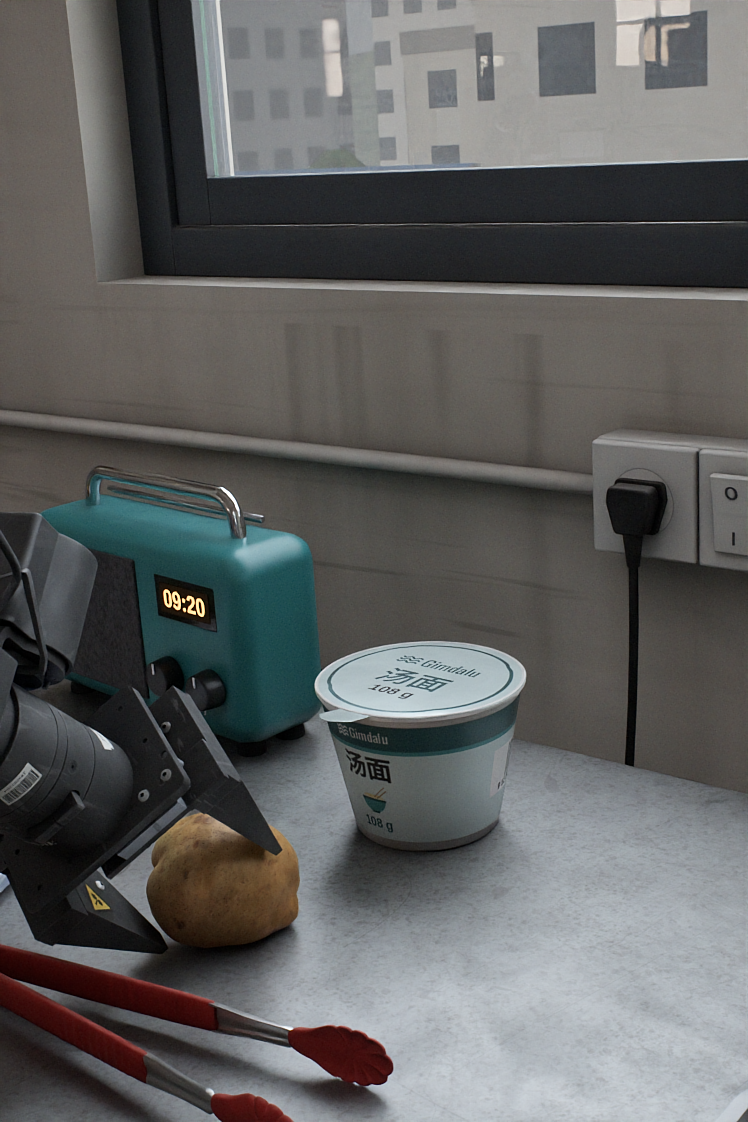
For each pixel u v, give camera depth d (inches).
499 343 46.28
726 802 38.23
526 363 45.85
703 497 41.36
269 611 41.47
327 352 50.68
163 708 30.92
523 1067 28.17
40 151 56.97
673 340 42.59
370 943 32.72
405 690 36.38
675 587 44.62
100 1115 27.54
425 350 48.11
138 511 45.90
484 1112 26.97
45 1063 29.19
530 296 45.15
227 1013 29.21
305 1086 28.01
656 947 31.88
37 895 29.13
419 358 48.34
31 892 29.23
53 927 29.77
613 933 32.52
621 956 31.63
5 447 63.02
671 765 46.34
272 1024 28.60
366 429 50.49
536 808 38.54
